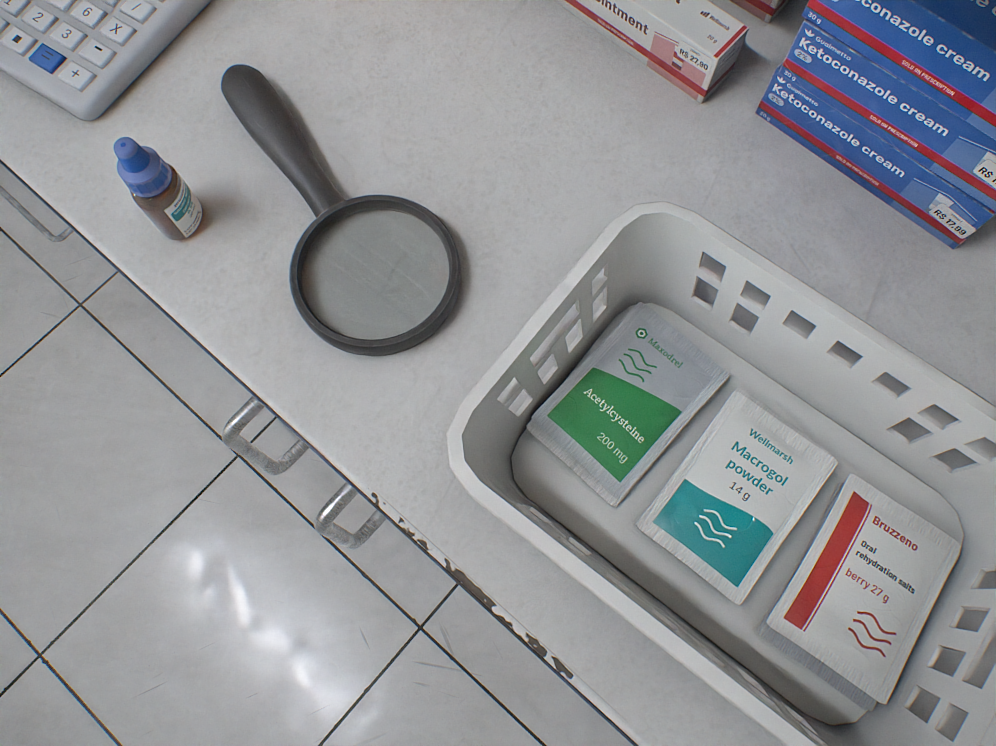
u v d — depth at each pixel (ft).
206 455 4.419
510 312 1.346
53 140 1.465
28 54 1.479
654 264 1.273
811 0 1.207
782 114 1.426
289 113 1.433
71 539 4.271
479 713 3.975
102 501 4.338
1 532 4.286
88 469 4.397
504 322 1.340
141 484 4.368
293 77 1.509
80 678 4.040
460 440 1.073
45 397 4.537
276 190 1.427
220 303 1.355
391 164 1.444
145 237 1.398
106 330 4.671
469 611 4.136
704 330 1.320
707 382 1.262
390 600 4.157
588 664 1.161
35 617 4.140
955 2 1.093
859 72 1.239
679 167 1.438
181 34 1.544
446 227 1.357
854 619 1.129
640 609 0.999
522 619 1.182
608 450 1.227
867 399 1.196
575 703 3.987
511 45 1.530
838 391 1.223
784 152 1.447
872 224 1.397
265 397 1.300
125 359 4.611
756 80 1.500
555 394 1.253
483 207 1.413
